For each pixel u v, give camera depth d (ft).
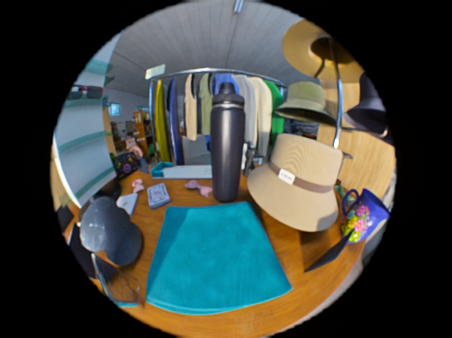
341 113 0.351
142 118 5.699
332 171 0.306
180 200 0.759
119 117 7.513
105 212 0.193
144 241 0.367
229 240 0.453
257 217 0.596
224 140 0.537
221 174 0.643
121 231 0.245
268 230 0.510
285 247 0.378
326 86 0.701
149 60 3.461
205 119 1.994
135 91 8.174
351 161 0.648
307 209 0.359
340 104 0.319
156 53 2.961
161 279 0.197
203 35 2.325
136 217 0.508
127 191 0.754
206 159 5.670
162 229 0.472
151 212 0.590
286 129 17.368
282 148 0.513
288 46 0.287
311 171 0.367
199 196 0.825
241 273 0.277
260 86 1.488
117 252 0.178
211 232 0.499
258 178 0.678
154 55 3.104
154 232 0.447
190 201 0.759
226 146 0.552
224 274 0.276
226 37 2.663
